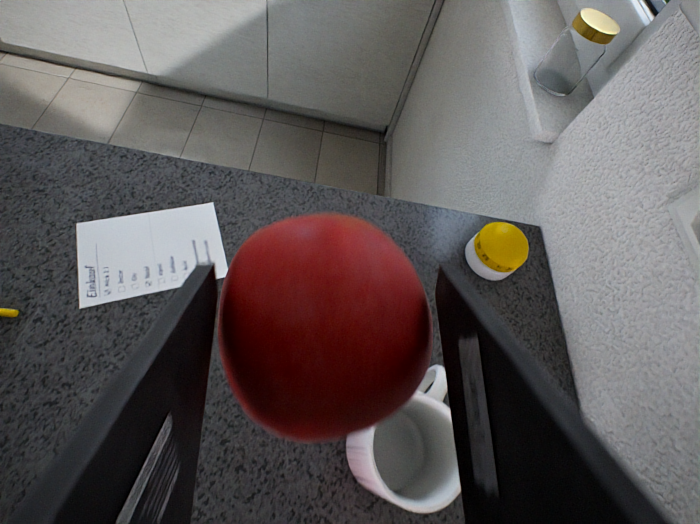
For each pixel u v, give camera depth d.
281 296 0.087
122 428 0.052
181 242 0.414
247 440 0.335
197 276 0.091
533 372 0.063
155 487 0.062
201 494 0.310
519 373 0.064
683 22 0.368
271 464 0.330
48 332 0.345
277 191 0.473
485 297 0.459
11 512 0.282
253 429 0.340
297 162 1.673
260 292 0.090
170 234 0.416
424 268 0.461
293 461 0.334
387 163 1.736
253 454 0.331
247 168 1.601
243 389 0.095
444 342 0.101
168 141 1.587
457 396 0.091
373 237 0.100
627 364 0.368
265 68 1.544
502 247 0.431
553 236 0.509
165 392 0.067
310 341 0.084
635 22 0.514
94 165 0.439
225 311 0.098
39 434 0.308
